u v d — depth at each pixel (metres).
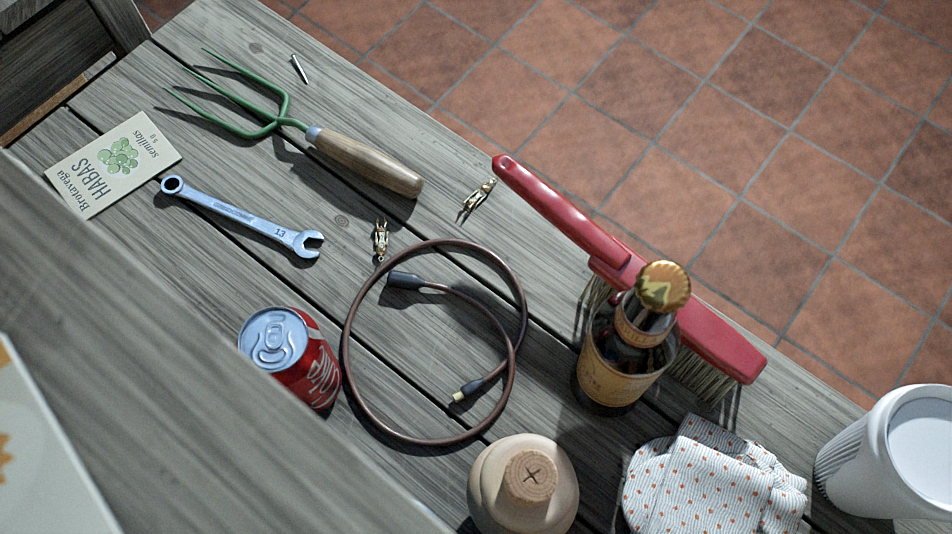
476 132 1.757
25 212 0.284
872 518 0.579
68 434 0.249
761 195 1.687
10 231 0.281
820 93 1.807
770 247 1.632
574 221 0.609
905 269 1.610
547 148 1.739
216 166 0.714
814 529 0.578
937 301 1.579
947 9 1.921
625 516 0.568
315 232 0.678
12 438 0.244
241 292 0.658
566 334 0.642
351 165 0.690
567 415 0.613
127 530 0.236
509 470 0.475
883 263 1.616
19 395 0.250
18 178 0.290
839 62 1.848
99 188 0.699
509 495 0.480
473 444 0.603
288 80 0.756
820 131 1.761
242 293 0.658
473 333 0.643
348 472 0.244
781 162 1.724
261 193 0.701
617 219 1.660
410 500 0.241
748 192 1.690
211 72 0.760
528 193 0.619
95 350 0.261
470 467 0.595
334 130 0.731
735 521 0.552
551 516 0.485
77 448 0.247
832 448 0.560
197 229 0.685
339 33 1.883
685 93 1.806
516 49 1.862
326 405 0.600
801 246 1.633
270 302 0.654
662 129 1.762
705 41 1.875
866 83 1.821
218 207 0.687
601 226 1.653
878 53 1.860
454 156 0.718
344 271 0.668
